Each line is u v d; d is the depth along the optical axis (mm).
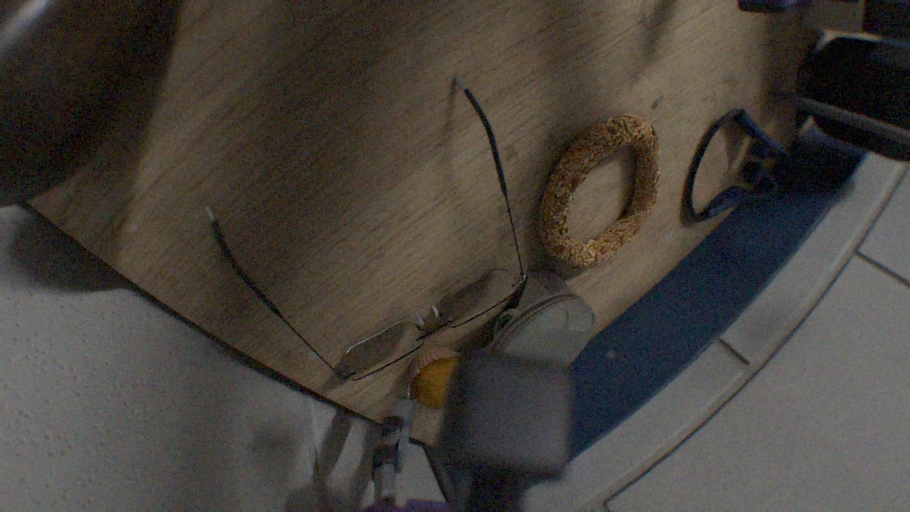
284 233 168
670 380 285
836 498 153
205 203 145
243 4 108
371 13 127
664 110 213
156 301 182
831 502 154
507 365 63
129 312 158
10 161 59
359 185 169
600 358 333
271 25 116
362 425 309
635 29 169
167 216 140
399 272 208
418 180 179
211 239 155
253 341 197
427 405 239
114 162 119
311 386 236
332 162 158
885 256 214
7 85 50
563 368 63
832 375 204
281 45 122
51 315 113
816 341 228
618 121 188
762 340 262
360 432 296
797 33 221
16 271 105
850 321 214
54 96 62
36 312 106
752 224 313
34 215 127
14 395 81
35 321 104
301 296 192
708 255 327
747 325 279
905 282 192
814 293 253
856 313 213
